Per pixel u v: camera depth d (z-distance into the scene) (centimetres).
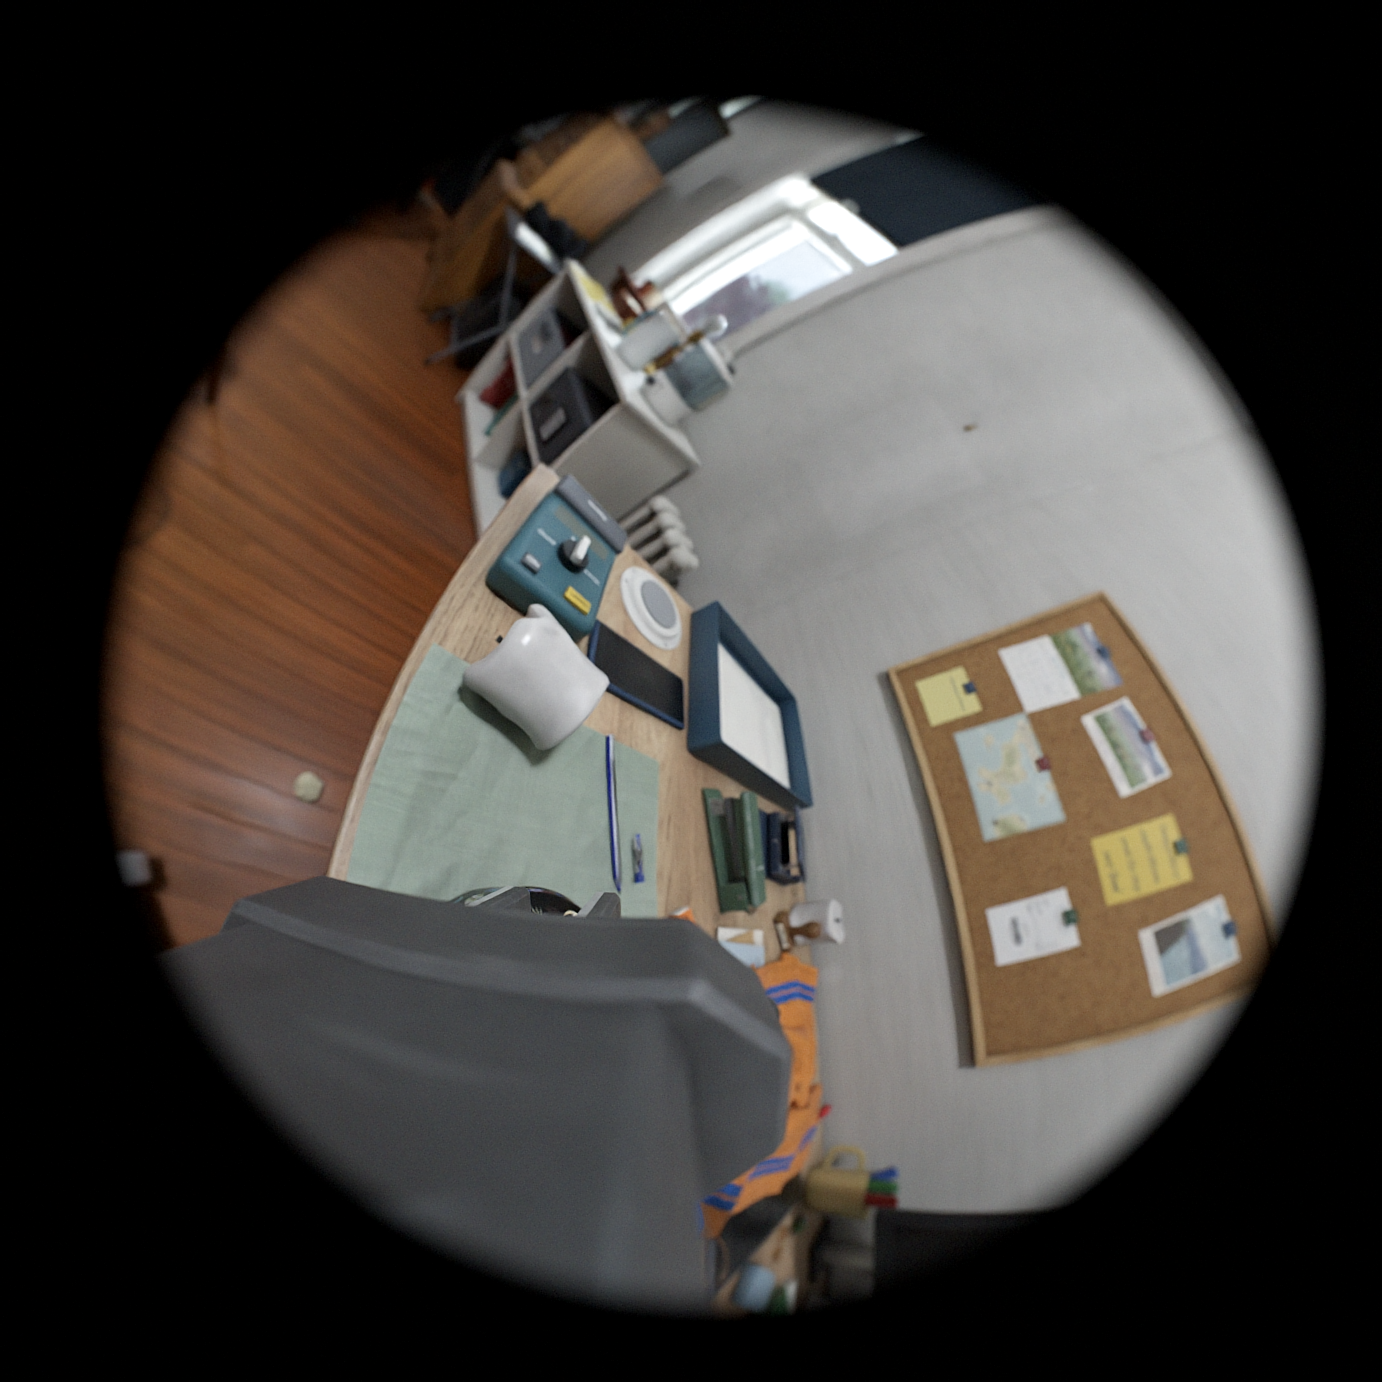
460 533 97.7
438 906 5.4
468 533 100.6
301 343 44.5
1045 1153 18.5
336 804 52.1
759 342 85.5
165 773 23.8
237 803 34.7
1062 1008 28.5
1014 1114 24.6
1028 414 58.2
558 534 28.1
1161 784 31.6
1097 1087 20.0
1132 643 40.6
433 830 16.2
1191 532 36.0
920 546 78.3
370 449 70.2
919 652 68.2
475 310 87.2
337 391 58.6
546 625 19.5
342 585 62.0
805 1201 24.7
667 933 5.5
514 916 5.6
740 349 87.1
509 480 103.6
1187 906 23.0
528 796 22.5
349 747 57.8
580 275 70.8
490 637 23.5
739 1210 17.2
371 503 70.5
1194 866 24.3
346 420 62.4
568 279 73.9
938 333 62.5
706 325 77.6
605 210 75.9
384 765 14.9
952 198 42.8
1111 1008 24.2
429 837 15.8
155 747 22.8
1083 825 37.8
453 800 17.8
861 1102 37.2
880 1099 36.1
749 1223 17.1
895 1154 29.6
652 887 29.4
